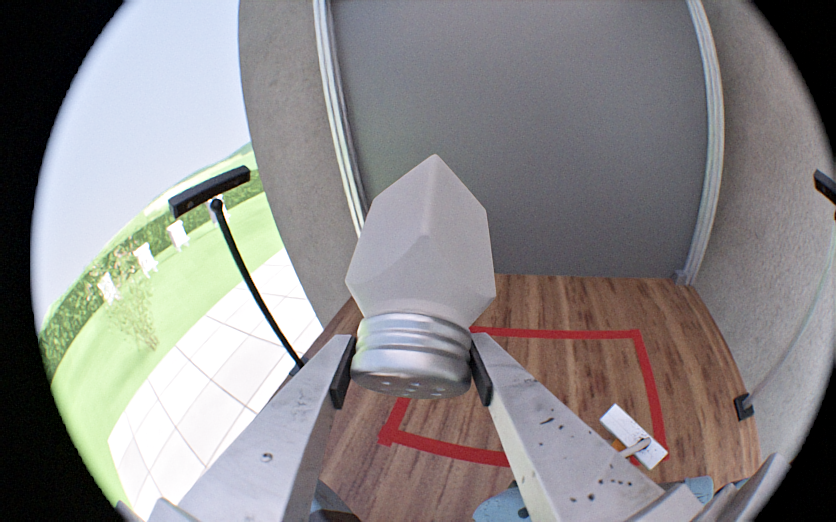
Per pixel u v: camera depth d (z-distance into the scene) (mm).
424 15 432
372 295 83
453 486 286
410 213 91
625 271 635
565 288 659
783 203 165
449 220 93
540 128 525
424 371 63
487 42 444
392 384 72
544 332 539
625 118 437
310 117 735
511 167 598
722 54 194
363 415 416
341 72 563
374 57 523
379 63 531
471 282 88
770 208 224
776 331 185
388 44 496
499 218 679
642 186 503
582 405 364
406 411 420
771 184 202
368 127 640
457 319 80
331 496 163
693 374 316
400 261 78
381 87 568
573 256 668
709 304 536
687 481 53
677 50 266
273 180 913
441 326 73
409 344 68
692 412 251
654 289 570
